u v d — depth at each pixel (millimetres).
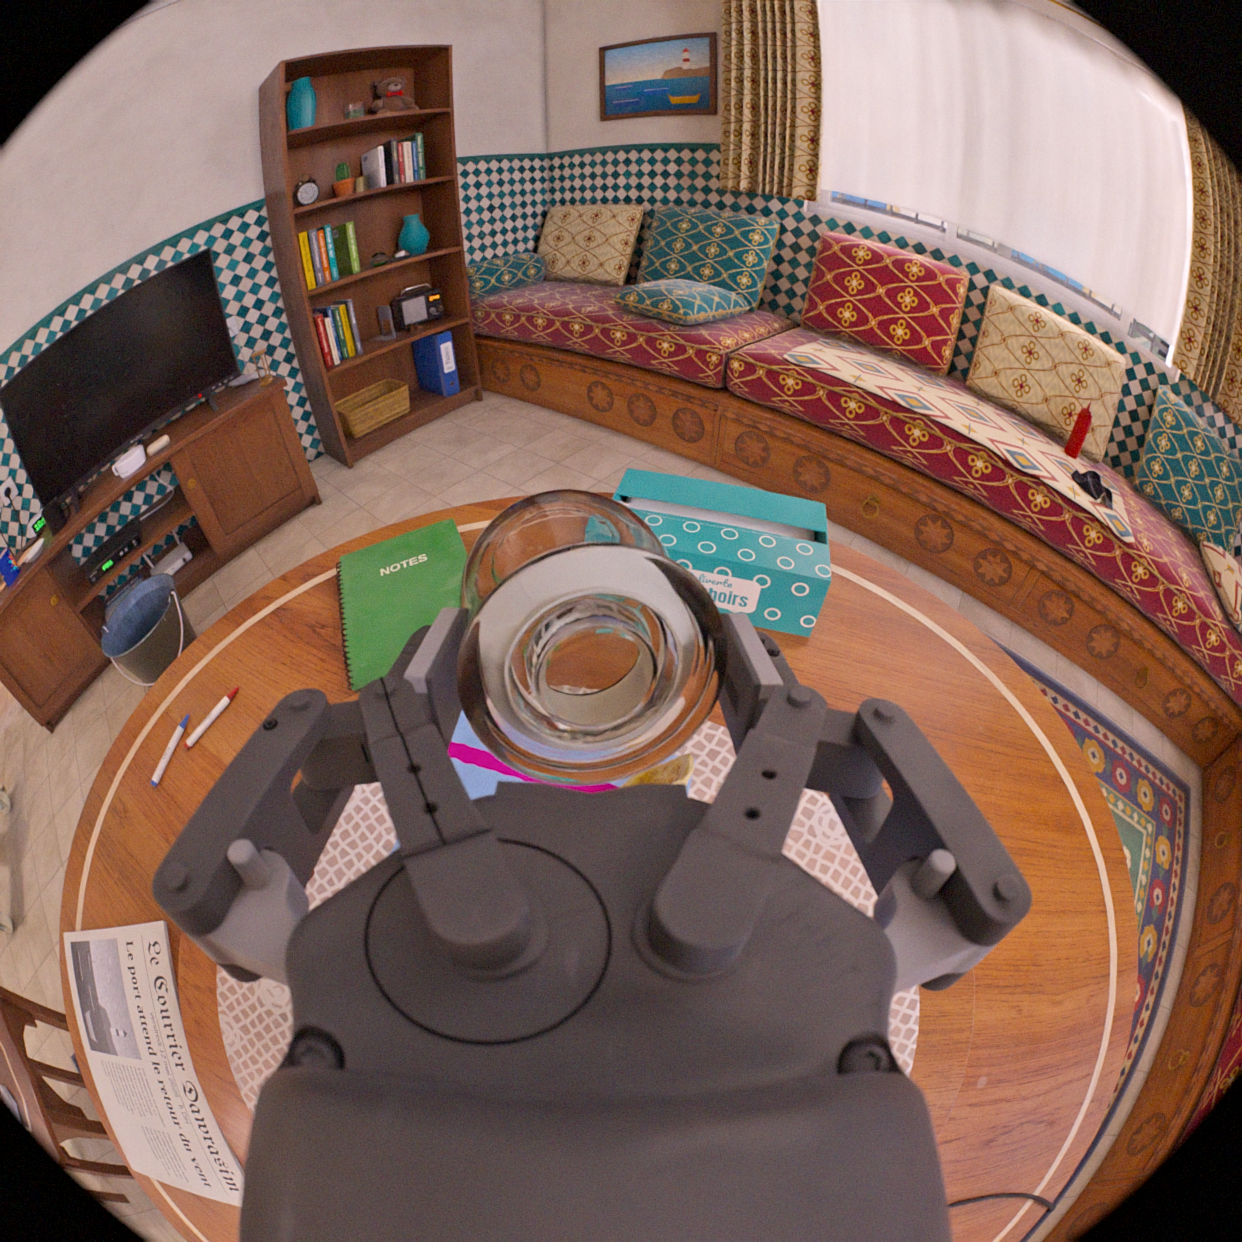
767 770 75
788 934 54
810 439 1391
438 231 1616
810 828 318
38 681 831
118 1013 166
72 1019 128
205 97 465
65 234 405
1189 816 662
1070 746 365
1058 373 1008
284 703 90
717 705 390
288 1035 202
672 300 1429
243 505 1381
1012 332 1067
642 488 511
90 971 181
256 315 1334
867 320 1374
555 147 1740
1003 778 355
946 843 63
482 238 1907
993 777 357
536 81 1405
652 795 79
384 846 310
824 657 457
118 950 213
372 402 1769
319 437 1877
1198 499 737
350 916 53
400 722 88
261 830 66
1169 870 587
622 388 1765
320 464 1877
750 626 129
